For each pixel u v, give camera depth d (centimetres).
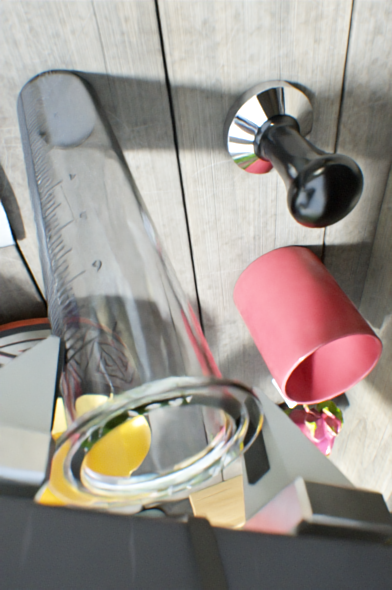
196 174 31.9
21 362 11.7
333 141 33.7
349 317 34.1
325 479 13.0
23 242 31.2
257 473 13.4
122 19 24.3
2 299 33.8
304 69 29.3
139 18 24.5
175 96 27.9
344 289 46.0
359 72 30.7
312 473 12.9
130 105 27.4
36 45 23.8
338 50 29.2
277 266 37.8
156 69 26.5
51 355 12.4
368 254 43.6
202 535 9.1
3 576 7.3
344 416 61.1
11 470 8.9
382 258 41.7
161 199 32.4
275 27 27.0
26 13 22.8
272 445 13.5
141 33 25.0
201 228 35.2
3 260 31.7
